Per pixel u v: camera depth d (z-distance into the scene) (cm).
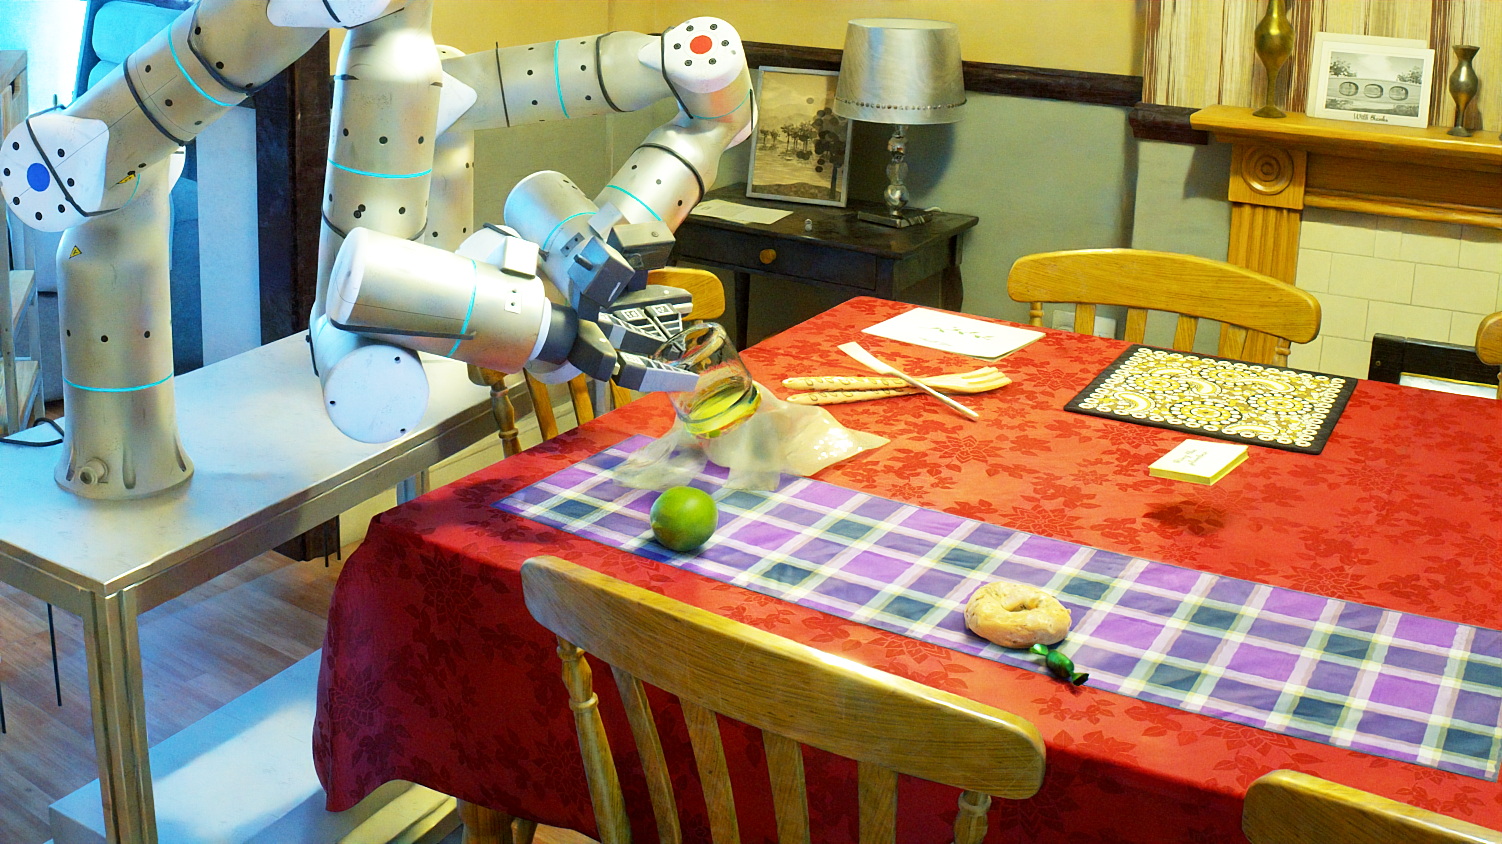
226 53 144.5
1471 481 150.4
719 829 118.8
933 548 143.5
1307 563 134.6
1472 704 105.3
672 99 382.9
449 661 147.6
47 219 151.7
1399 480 152.7
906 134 343.5
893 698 100.7
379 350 141.3
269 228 298.5
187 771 183.7
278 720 197.8
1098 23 313.1
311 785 182.1
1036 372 196.2
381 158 147.3
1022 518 149.9
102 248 159.8
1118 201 313.0
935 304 341.8
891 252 299.8
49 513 155.0
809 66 356.5
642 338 155.7
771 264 320.1
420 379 142.5
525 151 351.0
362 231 142.6
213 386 197.8
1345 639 118.7
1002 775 98.4
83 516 154.8
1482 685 108.0
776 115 348.5
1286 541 140.0
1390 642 117.2
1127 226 312.0
